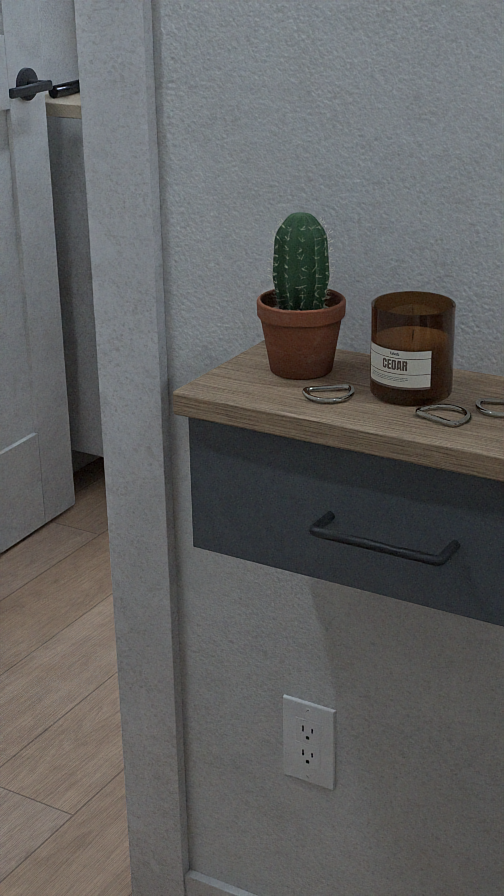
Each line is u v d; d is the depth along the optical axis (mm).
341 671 1608
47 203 2840
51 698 2415
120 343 1583
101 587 2786
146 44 1429
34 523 2999
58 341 2960
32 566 2875
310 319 1323
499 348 1359
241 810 1774
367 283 1410
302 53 1357
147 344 1563
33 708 2387
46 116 2896
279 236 1332
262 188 1434
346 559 1315
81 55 1471
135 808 1853
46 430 2978
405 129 1329
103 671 2493
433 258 1362
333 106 1360
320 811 1704
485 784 1558
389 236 1378
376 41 1313
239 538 1374
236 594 1649
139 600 1712
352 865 1708
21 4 2656
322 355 1353
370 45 1317
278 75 1379
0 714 2371
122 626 1744
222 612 1671
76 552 2931
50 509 3044
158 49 1439
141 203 1499
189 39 1416
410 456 1226
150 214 1498
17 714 2370
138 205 1502
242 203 1453
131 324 1565
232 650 1684
